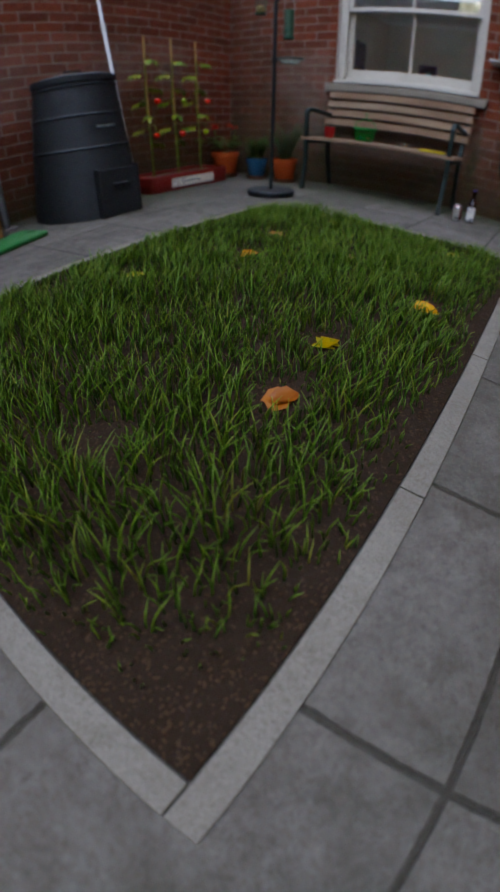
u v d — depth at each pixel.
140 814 0.353
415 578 0.574
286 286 1.326
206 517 0.650
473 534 0.629
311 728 0.429
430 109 2.459
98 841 0.326
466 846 0.314
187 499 0.676
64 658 0.476
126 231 1.955
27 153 2.208
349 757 0.402
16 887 0.273
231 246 1.687
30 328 1.041
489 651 0.485
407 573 0.581
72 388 0.875
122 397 0.797
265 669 0.478
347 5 2.238
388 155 2.879
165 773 0.384
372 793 0.370
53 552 0.593
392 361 0.982
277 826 0.349
